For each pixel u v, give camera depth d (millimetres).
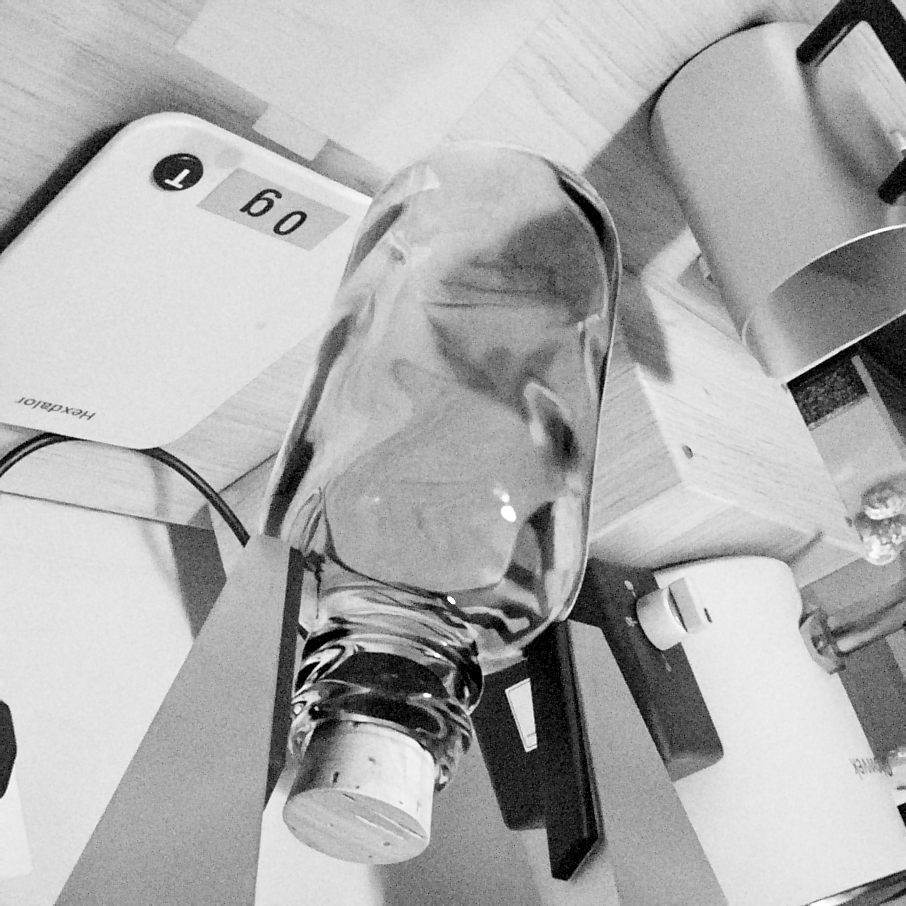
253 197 471
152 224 467
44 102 422
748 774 583
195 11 408
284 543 142
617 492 568
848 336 534
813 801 583
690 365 644
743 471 626
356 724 127
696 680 591
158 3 400
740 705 598
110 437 593
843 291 540
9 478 633
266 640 128
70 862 589
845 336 535
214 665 122
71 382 542
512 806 568
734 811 576
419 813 123
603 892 120
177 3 402
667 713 545
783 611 640
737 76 491
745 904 560
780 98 482
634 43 488
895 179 450
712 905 121
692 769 568
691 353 657
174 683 118
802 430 774
